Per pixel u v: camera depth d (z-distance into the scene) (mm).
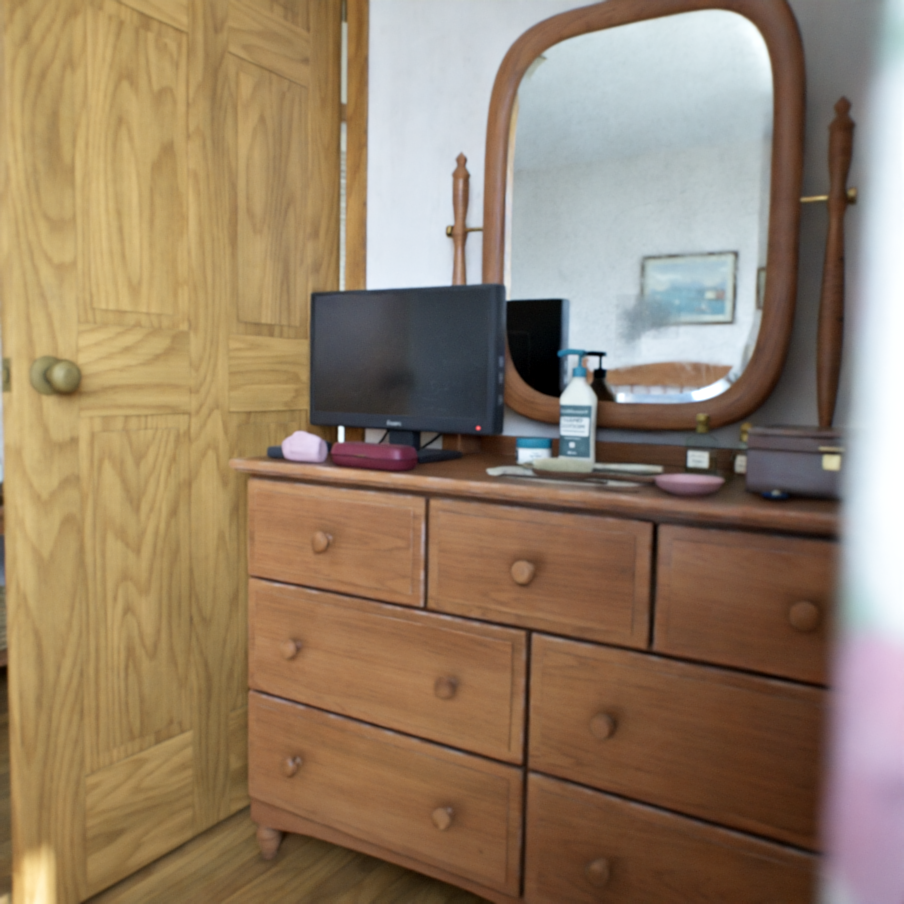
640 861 1195
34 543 1373
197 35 1596
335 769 1489
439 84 1836
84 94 1407
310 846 1700
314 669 1501
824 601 1046
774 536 1077
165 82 1541
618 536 1184
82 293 1425
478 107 1789
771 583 1078
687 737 1149
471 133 1801
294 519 1505
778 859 1097
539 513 1250
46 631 1400
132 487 1530
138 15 1487
